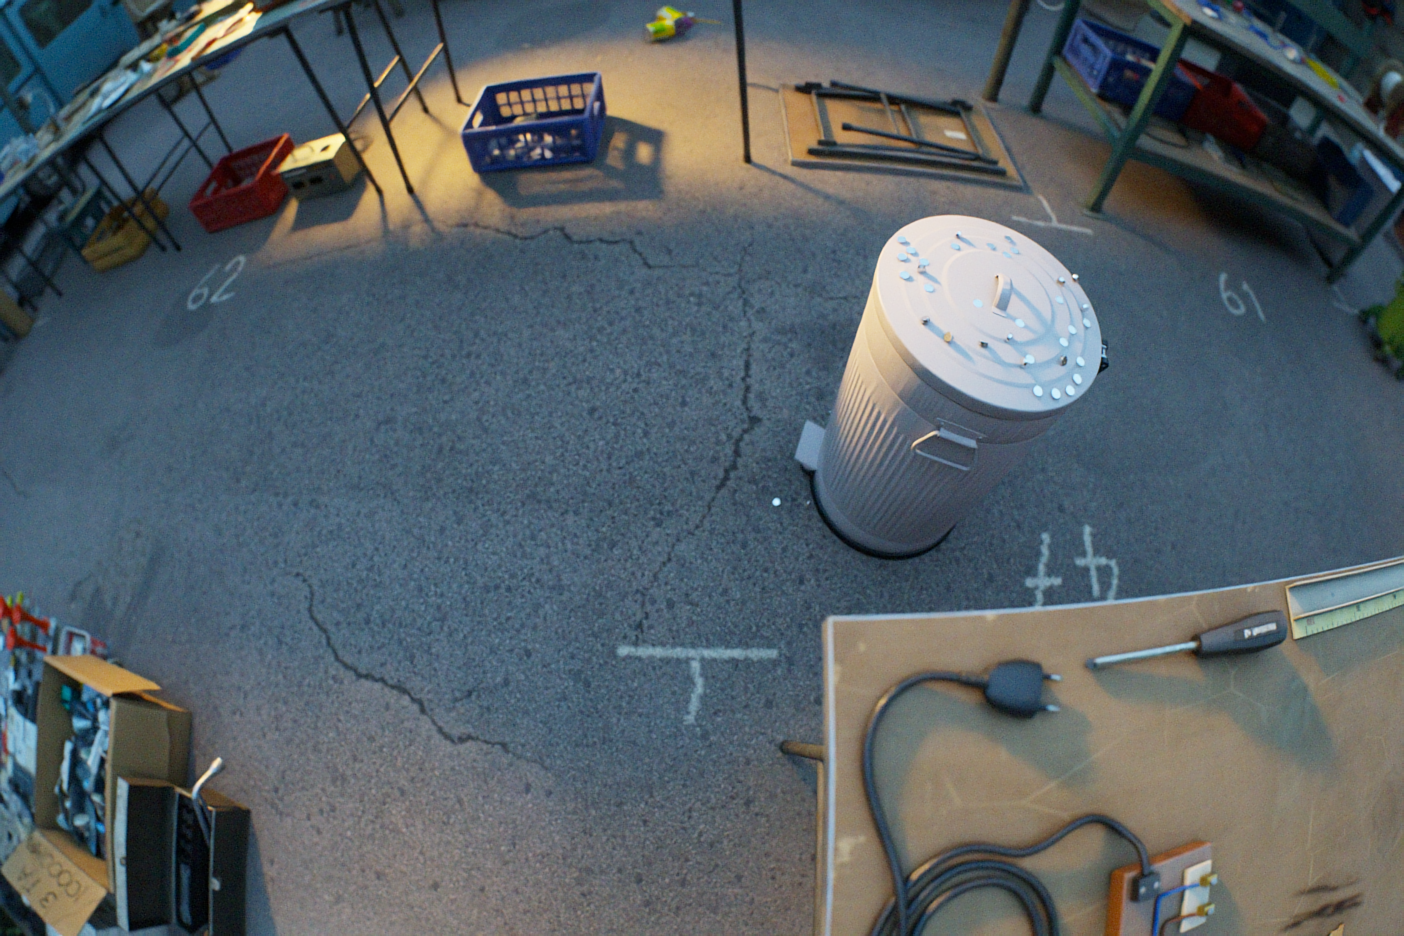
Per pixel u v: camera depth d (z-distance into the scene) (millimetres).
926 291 650
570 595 1100
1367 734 248
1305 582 302
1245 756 269
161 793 781
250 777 933
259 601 1098
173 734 904
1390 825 201
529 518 1166
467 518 1169
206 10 1094
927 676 310
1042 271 666
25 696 908
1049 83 1625
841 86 1649
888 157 1559
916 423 708
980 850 265
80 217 1538
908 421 718
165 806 773
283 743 970
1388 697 256
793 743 889
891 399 720
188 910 703
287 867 857
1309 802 240
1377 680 266
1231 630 289
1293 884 214
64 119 1109
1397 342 1182
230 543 1157
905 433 741
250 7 983
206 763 936
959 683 307
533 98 1656
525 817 930
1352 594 300
